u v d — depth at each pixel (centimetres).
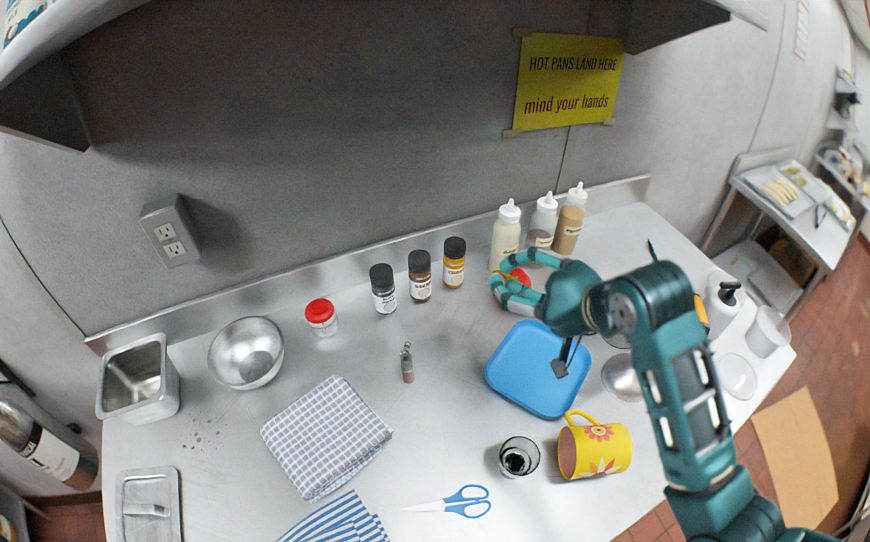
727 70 80.7
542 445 57.1
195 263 63.1
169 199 50.9
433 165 70.5
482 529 48.2
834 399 128.4
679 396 24.9
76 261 49.9
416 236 79.5
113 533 41.6
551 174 84.8
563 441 55.8
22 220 38.7
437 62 55.8
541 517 48.8
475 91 62.2
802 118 127.5
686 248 90.7
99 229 49.1
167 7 33.1
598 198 95.9
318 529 47.8
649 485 50.1
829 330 164.7
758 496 20.8
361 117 57.9
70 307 54.5
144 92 39.7
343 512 50.0
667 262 28.5
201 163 51.4
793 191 118.1
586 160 86.0
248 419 60.6
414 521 49.4
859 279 198.0
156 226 50.0
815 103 125.0
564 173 85.9
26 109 21.7
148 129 43.6
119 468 50.9
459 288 81.9
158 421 58.8
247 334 70.7
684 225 137.0
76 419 74.1
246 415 61.2
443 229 81.2
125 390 59.8
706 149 105.0
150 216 48.4
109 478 49.0
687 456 24.0
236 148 52.6
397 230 78.6
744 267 177.3
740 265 178.6
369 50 50.3
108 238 51.0
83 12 13.5
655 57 69.6
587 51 63.0
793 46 82.0
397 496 52.1
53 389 63.8
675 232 95.6
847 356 146.1
